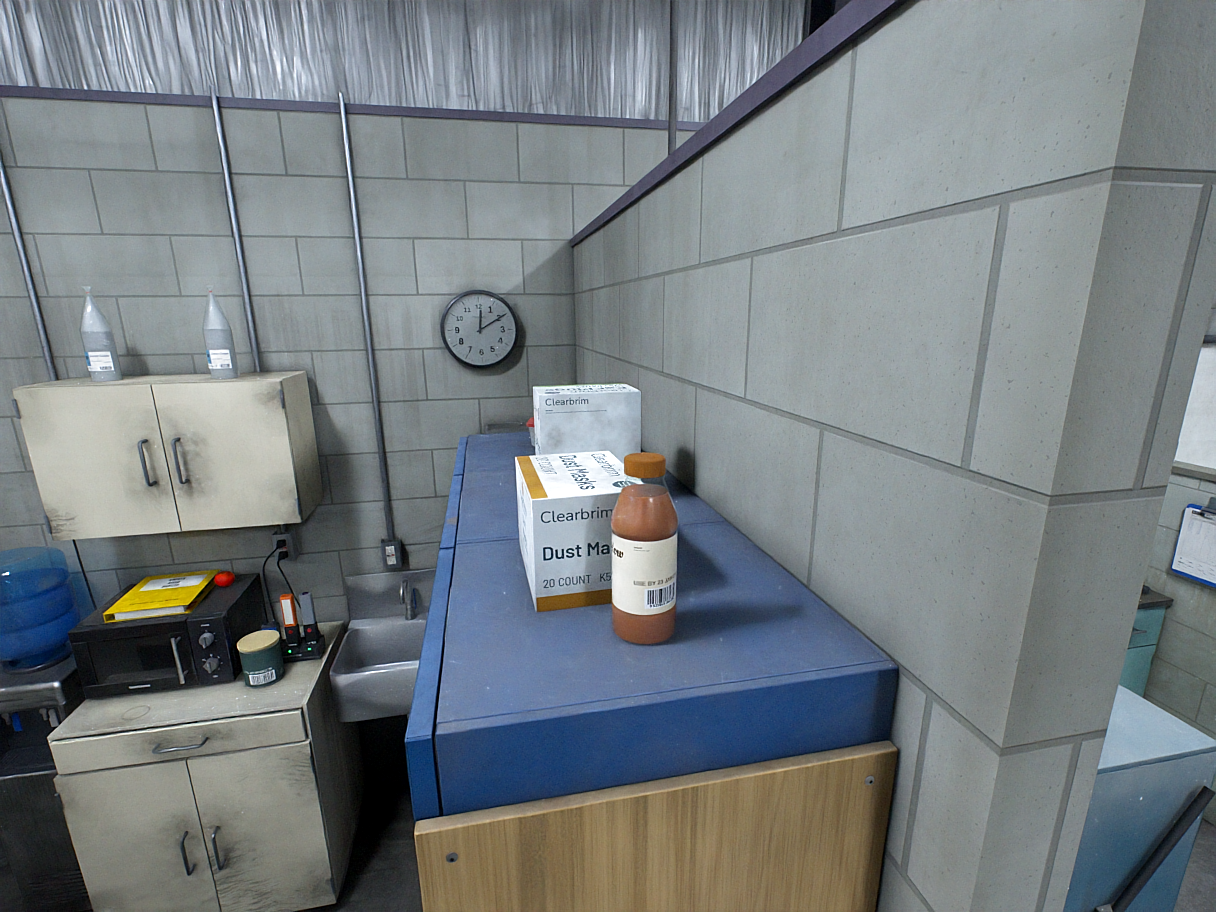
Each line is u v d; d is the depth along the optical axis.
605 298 1.753
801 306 0.682
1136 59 0.327
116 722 1.866
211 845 1.980
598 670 0.549
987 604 0.448
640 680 0.533
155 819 1.917
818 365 0.655
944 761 0.503
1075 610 0.423
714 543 0.846
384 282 2.185
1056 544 0.404
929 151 0.477
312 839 2.051
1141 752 0.920
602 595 0.669
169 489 1.909
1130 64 0.329
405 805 2.636
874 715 0.558
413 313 2.232
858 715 0.554
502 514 0.980
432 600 0.698
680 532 0.890
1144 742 0.941
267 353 2.165
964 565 0.468
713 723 0.522
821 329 0.645
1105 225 0.349
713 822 0.531
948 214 0.462
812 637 0.600
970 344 0.449
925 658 0.518
